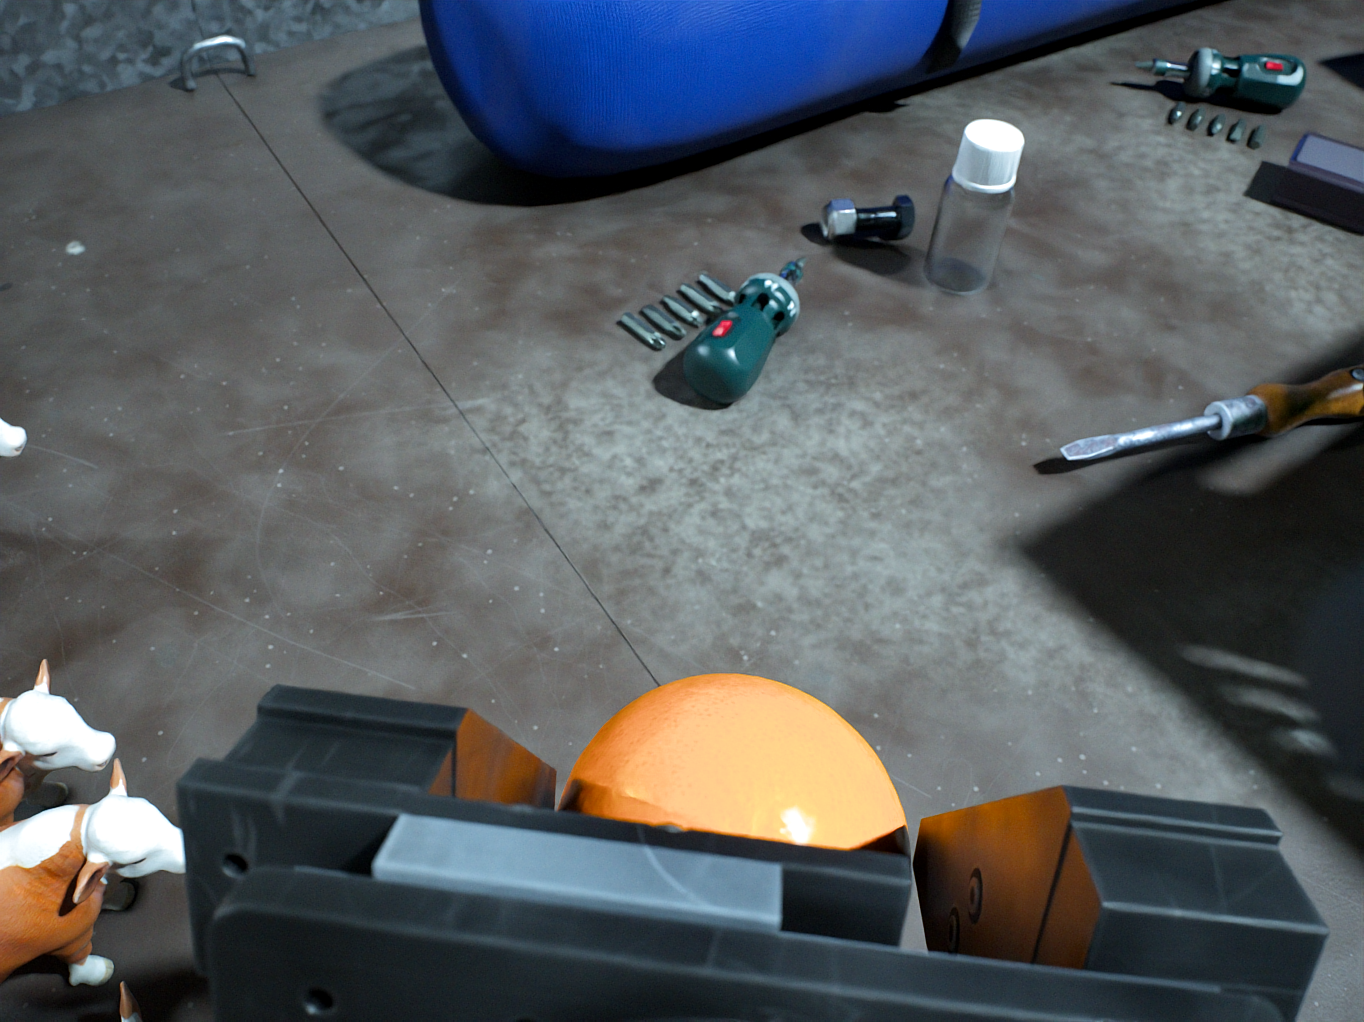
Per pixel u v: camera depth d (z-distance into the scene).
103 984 0.361
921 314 0.618
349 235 0.648
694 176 0.706
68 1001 0.357
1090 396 0.577
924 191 0.704
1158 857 0.124
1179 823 0.128
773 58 0.641
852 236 0.656
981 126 0.580
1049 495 0.528
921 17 0.688
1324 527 0.521
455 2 0.602
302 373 0.566
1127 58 0.845
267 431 0.537
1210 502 0.529
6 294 0.601
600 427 0.548
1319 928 0.115
